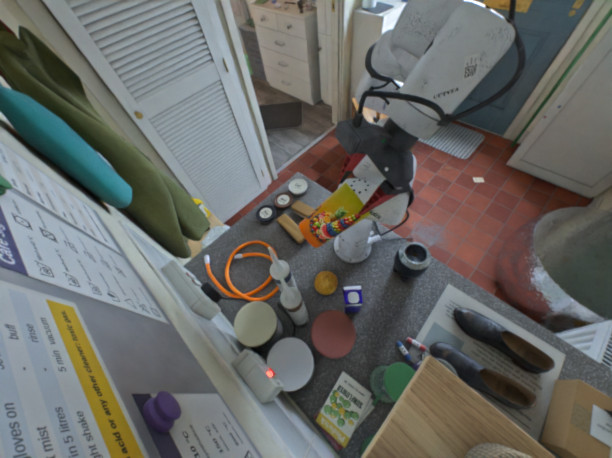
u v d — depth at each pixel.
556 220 1.399
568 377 0.608
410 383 0.305
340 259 0.839
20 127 0.445
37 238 0.231
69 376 0.144
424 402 0.287
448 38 0.269
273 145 2.601
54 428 0.115
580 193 1.902
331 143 2.525
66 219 0.326
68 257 0.252
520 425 0.569
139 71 1.139
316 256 0.854
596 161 1.693
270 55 2.823
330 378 0.657
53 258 0.227
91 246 0.326
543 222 1.401
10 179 0.280
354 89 2.367
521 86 1.998
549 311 1.273
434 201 2.015
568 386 0.563
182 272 0.563
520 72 0.273
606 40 1.338
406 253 0.701
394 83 0.621
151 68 1.174
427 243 1.822
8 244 0.190
